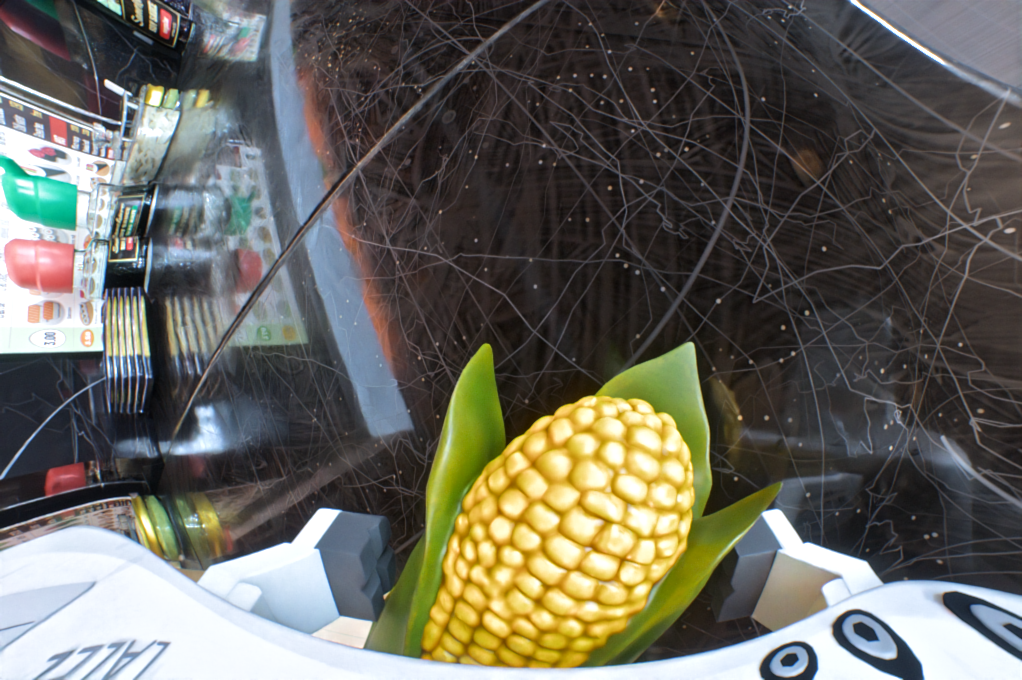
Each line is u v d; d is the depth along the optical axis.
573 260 0.122
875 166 0.077
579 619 0.068
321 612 0.080
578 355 0.122
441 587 0.078
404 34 0.155
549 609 0.068
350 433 0.169
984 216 0.062
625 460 0.072
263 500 0.210
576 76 0.119
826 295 0.089
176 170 0.314
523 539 0.071
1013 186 0.061
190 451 0.271
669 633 0.107
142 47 0.470
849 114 0.078
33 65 0.357
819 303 0.090
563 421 0.080
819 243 0.089
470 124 0.138
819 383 0.091
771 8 0.083
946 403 0.067
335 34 0.181
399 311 0.154
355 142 0.167
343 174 0.170
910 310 0.075
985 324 0.063
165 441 0.316
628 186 0.113
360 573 0.081
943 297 0.067
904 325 0.076
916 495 0.070
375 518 0.093
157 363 0.311
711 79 0.100
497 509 0.077
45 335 0.250
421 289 0.149
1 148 0.293
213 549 0.270
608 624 0.068
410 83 0.152
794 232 0.093
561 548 0.069
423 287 0.148
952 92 0.064
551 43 0.123
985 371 0.063
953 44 0.487
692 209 0.105
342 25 0.179
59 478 0.247
